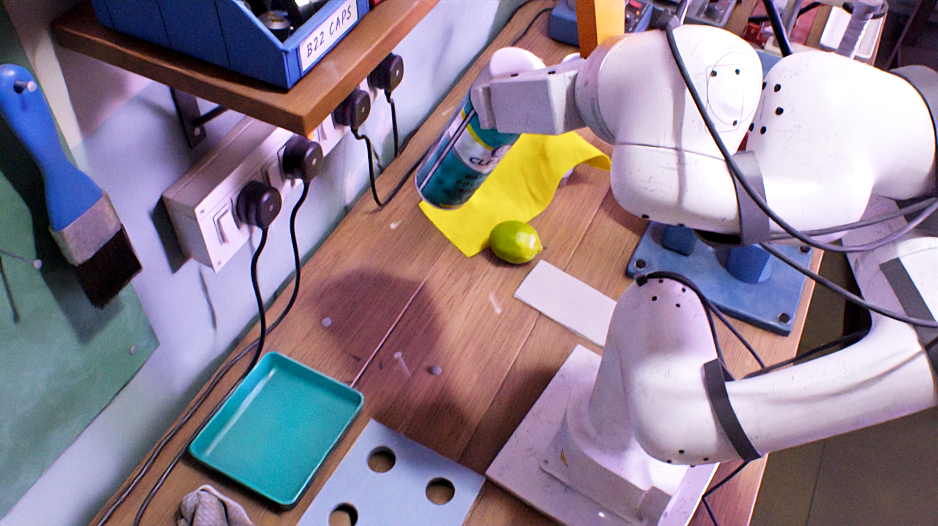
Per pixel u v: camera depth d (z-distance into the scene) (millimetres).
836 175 494
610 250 1097
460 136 717
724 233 519
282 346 974
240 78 541
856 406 553
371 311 1014
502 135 696
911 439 1853
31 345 659
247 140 812
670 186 482
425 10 626
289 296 1024
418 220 1119
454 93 1306
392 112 1057
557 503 844
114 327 748
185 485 854
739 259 1030
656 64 481
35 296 643
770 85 519
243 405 913
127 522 826
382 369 959
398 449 860
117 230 645
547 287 1048
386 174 1176
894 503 1749
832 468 1798
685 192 482
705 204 485
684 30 477
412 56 1155
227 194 784
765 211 442
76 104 626
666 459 621
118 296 676
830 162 493
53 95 603
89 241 621
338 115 910
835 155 493
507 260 1054
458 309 1021
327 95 537
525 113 590
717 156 482
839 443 1839
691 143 476
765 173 512
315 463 873
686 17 1405
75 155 644
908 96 506
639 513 830
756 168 486
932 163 512
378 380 949
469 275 1058
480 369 964
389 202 1140
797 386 560
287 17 575
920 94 509
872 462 1811
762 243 493
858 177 498
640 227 1128
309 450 882
